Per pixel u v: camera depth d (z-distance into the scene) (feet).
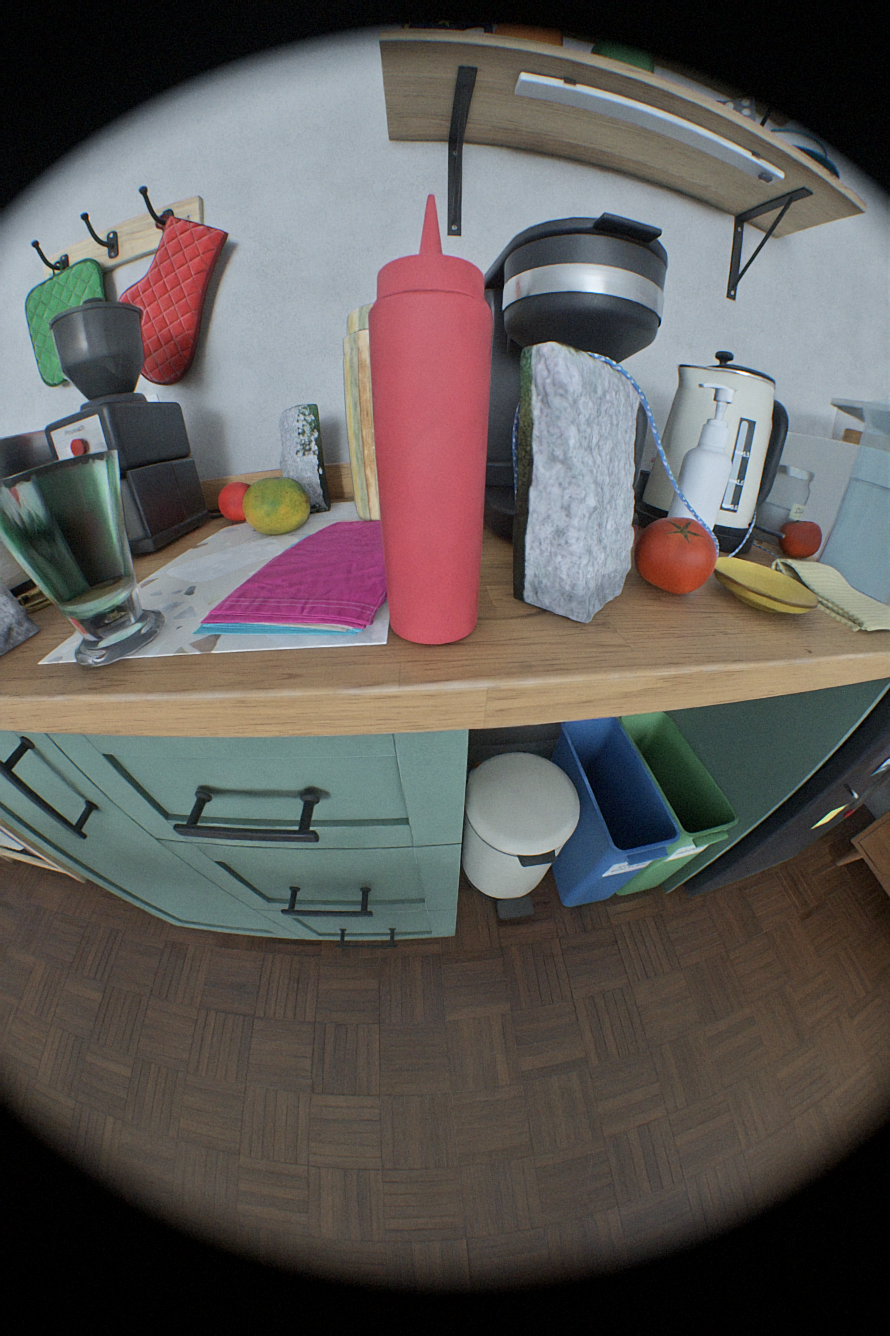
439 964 2.212
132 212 0.725
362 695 0.512
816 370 1.431
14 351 0.928
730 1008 1.699
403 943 2.335
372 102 0.618
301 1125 1.220
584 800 2.216
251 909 1.538
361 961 2.201
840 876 2.322
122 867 1.258
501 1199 0.900
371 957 2.232
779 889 2.390
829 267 0.975
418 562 0.504
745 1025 1.565
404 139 0.766
